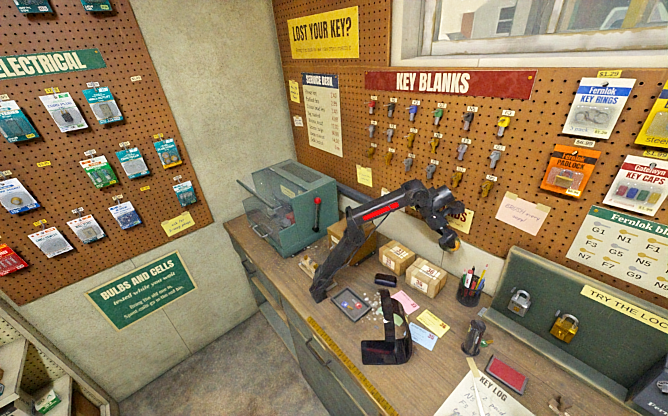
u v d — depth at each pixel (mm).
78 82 1069
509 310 941
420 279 1071
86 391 1530
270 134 1691
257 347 1935
